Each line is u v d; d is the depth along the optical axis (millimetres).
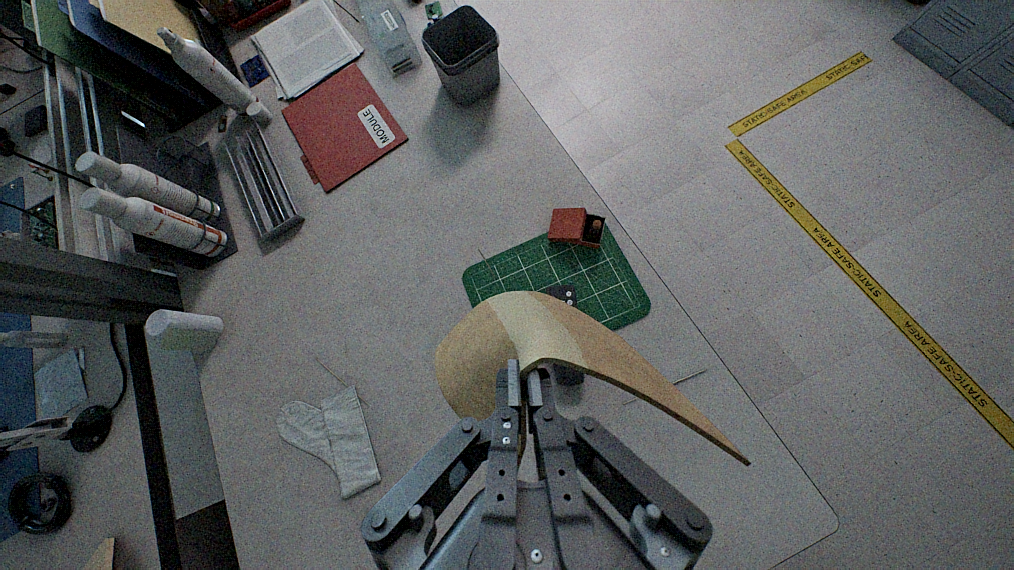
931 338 1160
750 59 1552
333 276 651
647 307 546
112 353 680
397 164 699
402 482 123
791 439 1143
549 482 117
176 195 645
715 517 462
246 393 614
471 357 268
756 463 471
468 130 695
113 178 564
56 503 612
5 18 778
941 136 1334
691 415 232
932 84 1395
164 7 778
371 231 666
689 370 515
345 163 715
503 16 1850
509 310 292
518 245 608
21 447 558
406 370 581
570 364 181
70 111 780
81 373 679
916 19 1373
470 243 627
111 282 588
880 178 1326
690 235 1378
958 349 1141
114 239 639
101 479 611
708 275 1326
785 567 1057
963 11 1259
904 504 1055
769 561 441
